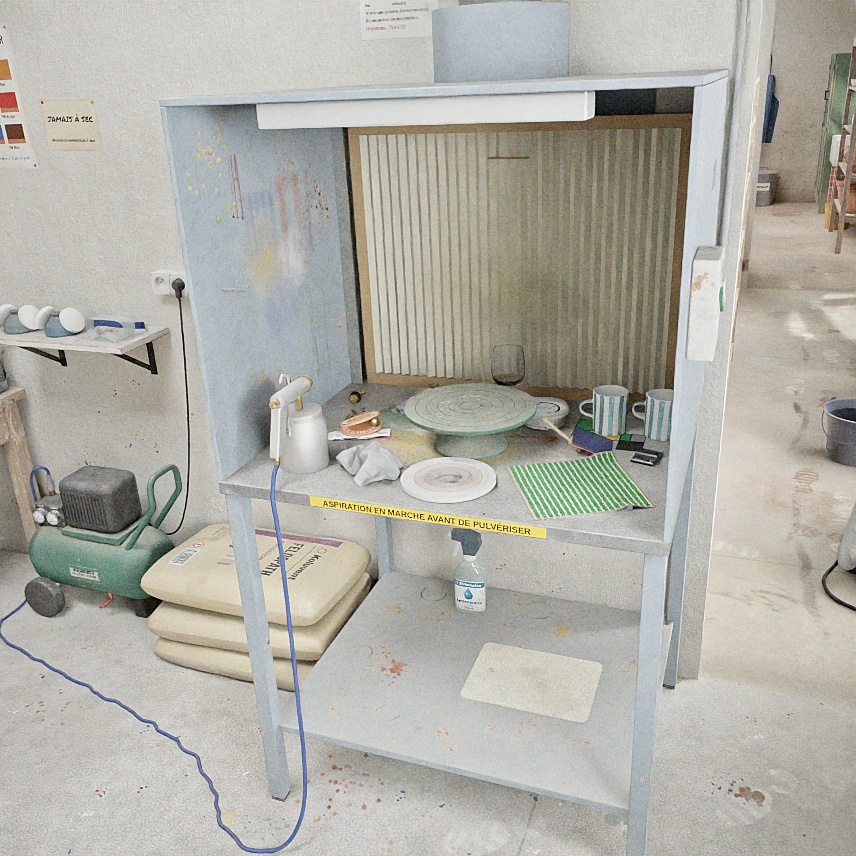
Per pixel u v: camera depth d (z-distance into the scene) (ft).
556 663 7.510
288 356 6.774
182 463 9.725
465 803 7.120
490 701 7.096
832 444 12.694
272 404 5.755
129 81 8.131
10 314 9.057
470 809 7.060
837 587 9.761
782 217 32.366
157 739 7.983
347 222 7.316
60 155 8.726
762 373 16.485
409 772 7.464
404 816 7.024
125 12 7.877
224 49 7.674
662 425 6.308
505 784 6.336
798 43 33.385
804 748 7.516
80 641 9.458
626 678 7.298
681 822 6.844
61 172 8.800
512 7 5.643
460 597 8.236
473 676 7.399
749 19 6.180
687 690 8.276
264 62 7.589
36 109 8.618
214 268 5.732
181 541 10.200
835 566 10.002
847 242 27.545
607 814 6.950
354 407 7.319
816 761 7.371
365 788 7.319
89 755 7.830
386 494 5.770
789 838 6.658
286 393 5.851
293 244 6.679
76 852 6.839
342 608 8.571
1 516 11.188
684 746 7.602
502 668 7.481
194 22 7.678
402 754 6.601
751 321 19.773
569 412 6.991
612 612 8.186
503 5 5.636
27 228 9.232
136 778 7.543
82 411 9.967
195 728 8.096
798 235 28.984
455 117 4.657
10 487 10.911
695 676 8.409
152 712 8.330
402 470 6.109
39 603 9.858
